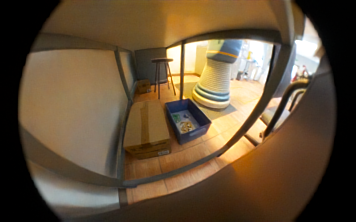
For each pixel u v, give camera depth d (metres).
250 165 0.106
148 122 0.475
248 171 0.089
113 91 0.553
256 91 1.732
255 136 0.608
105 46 0.279
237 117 0.850
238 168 0.152
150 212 0.082
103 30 0.141
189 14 0.152
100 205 0.101
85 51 0.188
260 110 0.200
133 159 0.485
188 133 0.522
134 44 0.581
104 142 0.323
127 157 0.489
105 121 0.385
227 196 0.059
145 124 0.461
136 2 0.073
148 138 0.387
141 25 0.213
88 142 0.208
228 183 0.101
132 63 1.419
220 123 0.781
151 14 0.143
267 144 0.121
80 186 0.082
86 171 0.100
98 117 0.322
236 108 1.000
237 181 0.084
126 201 0.242
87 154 0.180
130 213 0.075
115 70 0.603
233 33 0.198
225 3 0.068
